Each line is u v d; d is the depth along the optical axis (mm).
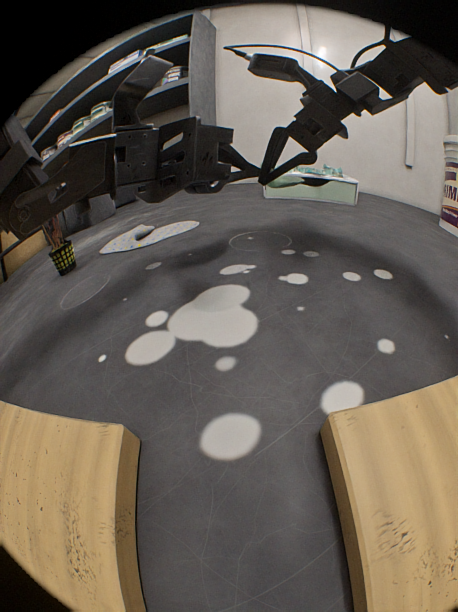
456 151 269
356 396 94
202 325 133
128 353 116
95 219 633
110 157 80
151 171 110
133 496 57
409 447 57
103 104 409
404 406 69
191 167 86
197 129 71
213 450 78
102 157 69
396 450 57
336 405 91
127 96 53
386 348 115
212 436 82
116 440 61
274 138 146
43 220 66
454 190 373
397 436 61
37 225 65
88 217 590
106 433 62
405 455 55
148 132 87
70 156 56
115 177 91
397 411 68
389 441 60
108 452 57
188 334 127
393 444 59
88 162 65
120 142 79
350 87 81
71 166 58
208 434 83
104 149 66
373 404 72
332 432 67
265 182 205
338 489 59
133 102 60
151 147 97
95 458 54
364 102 92
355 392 96
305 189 486
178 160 118
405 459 54
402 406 70
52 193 71
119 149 84
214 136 79
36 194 50
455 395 69
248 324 132
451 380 75
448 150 303
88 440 59
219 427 85
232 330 129
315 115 98
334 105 112
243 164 164
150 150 99
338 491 58
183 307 147
